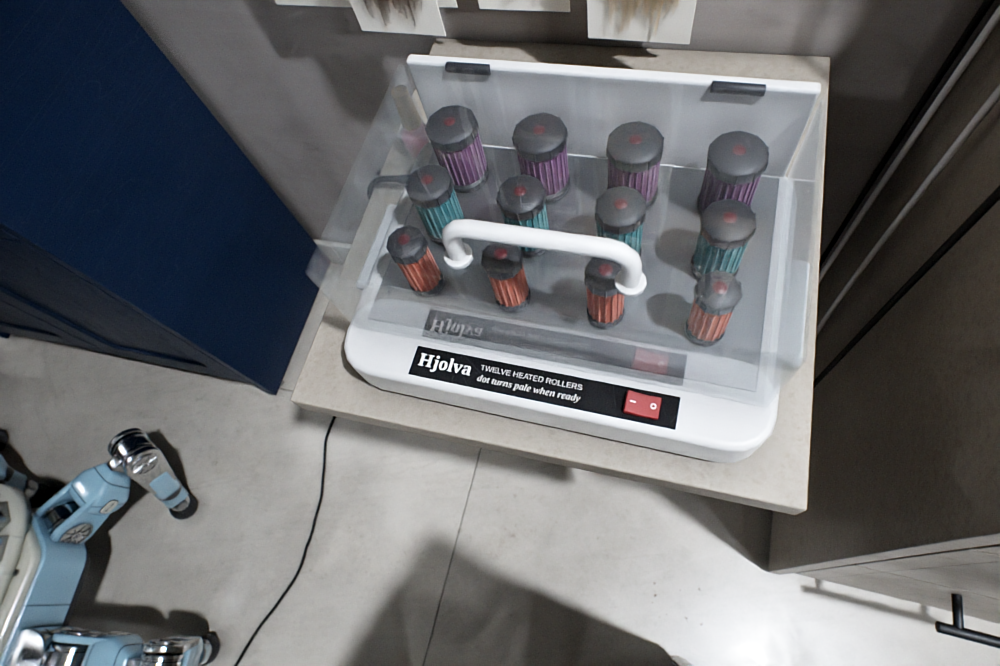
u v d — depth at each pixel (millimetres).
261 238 1063
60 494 897
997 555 448
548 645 942
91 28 706
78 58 696
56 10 666
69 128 699
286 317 1176
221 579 1062
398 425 500
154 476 957
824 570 753
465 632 968
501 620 967
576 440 467
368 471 1105
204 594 1056
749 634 908
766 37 587
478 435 480
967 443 440
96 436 1222
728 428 405
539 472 1058
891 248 647
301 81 811
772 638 902
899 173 661
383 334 475
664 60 618
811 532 754
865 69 593
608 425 422
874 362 641
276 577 1049
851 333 729
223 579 1062
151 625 1047
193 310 933
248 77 830
